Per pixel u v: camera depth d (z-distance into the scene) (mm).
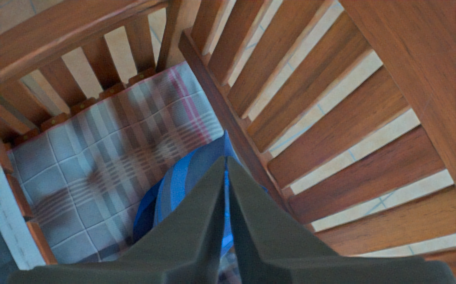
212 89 541
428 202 289
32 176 526
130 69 1110
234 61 470
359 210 1080
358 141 339
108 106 565
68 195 520
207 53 542
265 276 70
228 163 118
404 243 332
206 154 156
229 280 535
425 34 226
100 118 553
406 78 256
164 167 556
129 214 521
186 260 73
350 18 284
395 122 1170
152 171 541
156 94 576
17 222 238
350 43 296
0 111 1028
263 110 457
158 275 51
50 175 524
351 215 1074
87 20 443
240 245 100
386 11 245
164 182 273
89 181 549
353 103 323
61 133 550
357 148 1130
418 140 275
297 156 434
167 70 605
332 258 67
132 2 457
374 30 262
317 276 50
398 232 335
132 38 564
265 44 397
